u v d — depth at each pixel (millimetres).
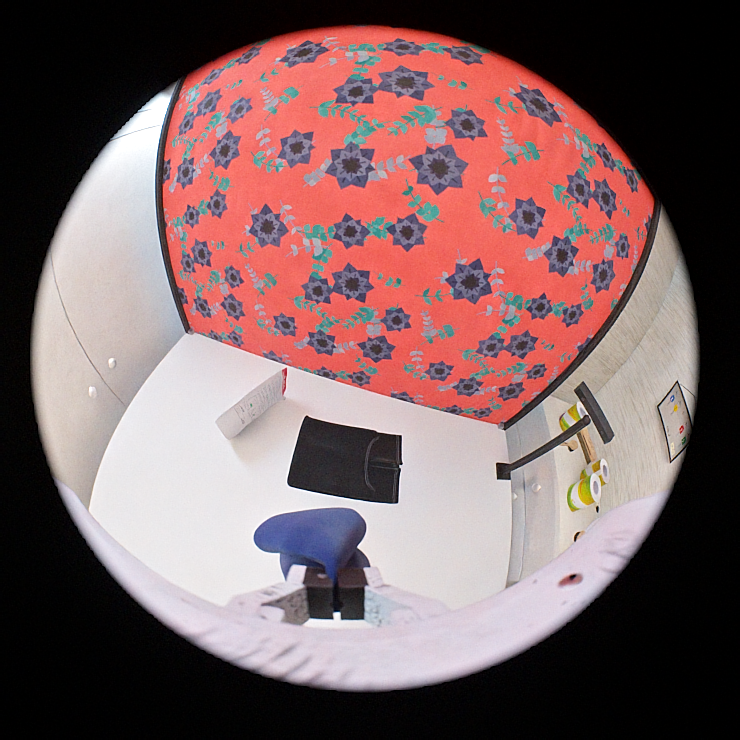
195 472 400
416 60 93
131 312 453
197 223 384
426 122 203
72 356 202
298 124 227
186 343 649
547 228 268
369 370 634
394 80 144
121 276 360
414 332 511
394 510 465
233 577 254
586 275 290
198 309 599
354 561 93
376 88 163
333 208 347
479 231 321
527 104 98
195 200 338
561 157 153
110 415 393
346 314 514
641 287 275
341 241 392
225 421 399
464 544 410
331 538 71
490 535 427
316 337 585
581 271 290
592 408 308
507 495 521
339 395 668
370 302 479
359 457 538
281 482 457
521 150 185
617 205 139
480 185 262
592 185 153
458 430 665
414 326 499
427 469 557
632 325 376
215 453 452
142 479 314
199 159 258
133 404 433
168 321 660
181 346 634
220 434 490
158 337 624
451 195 290
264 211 362
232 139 236
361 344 571
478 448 630
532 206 253
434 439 628
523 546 420
